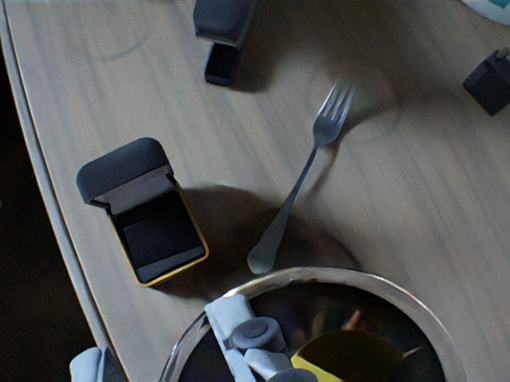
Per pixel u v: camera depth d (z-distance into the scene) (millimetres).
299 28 382
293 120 363
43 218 1230
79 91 364
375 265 339
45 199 344
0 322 1159
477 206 352
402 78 375
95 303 329
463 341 327
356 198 350
